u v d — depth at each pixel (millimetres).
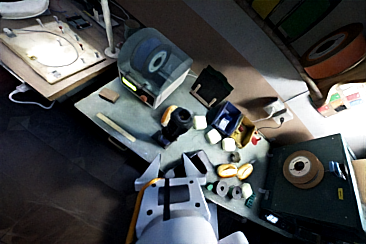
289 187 629
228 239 115
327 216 416
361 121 564
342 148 534
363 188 466
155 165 210
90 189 817
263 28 339
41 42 359
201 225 93
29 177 641
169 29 659
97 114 435
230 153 736
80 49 434
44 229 599
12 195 567
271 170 815
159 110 593
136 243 80
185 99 700
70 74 390
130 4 624
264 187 762
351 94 496
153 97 486
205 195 562
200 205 130
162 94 515
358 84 456
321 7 257
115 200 881
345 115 585
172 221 88
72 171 791
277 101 678
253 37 528
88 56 445
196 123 642
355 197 386
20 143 664
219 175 611
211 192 584
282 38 418
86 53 444
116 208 865
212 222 691
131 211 913
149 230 82
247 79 705
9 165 600
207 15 532
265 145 946
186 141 614
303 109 680
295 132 833
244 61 633
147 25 691
